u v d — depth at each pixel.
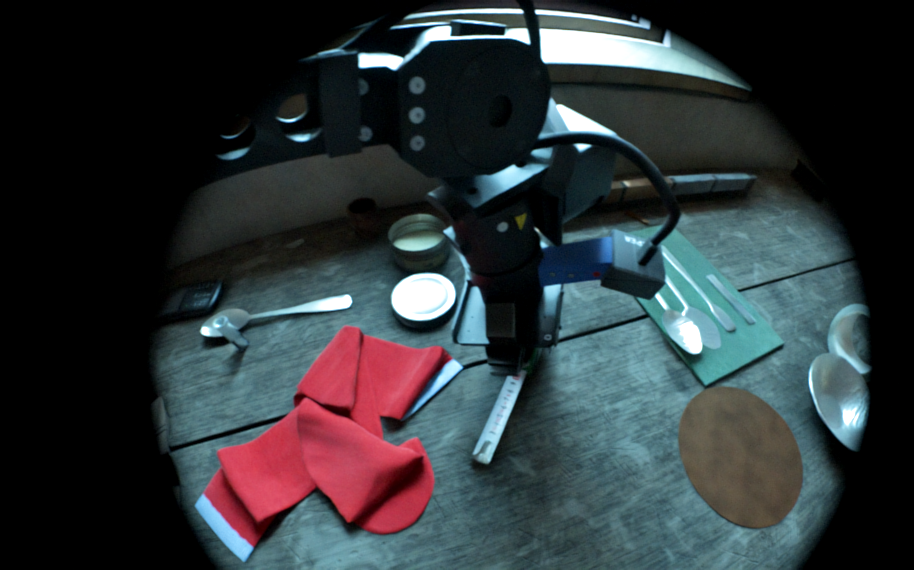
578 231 0.503
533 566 0.263
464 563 0.261
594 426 0.333
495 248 0.208
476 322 0.273
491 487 0.296
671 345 0.394
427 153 0.128
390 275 0.433
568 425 0.332
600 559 0.267
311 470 0.287
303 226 0.489
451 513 0.282
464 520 0.280
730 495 0.298
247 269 0.431
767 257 0.507
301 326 0.381
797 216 0.601
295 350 0.363
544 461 0.311
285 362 0.354
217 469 0.284
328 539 0.263
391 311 0.400
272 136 0.099
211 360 0.348
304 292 0.411
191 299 0.379
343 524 0.270
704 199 0.580
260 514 0.252
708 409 0.348
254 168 0.103
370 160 0.445
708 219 0.551
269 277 0.423
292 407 0.325
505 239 0.204
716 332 0.401
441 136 0.126
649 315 0.413
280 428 0.310
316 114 0.124
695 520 0.286
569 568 0.263
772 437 0.332
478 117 0.128
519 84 0.126
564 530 0.279
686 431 0.333
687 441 0.327
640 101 0.496
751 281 0.469
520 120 0.141
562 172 0.179
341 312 0.395
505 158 0.153
